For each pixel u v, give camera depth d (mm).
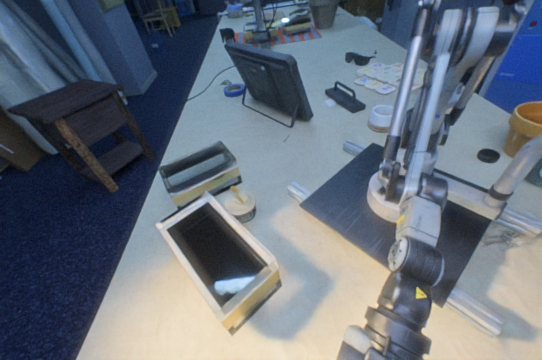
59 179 2282
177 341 478
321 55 1561
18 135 2449
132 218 1832
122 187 2104
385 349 217
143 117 3030
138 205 1925
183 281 565
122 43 3247
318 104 1101
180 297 539
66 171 2364
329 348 444
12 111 1729
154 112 3098
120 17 3296
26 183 2289
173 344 475
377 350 222
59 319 1358
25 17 2694
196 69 4116
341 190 664
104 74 3078
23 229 1873
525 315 454
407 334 216
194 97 1295
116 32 3153
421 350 214
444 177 542
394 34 3705
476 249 547
